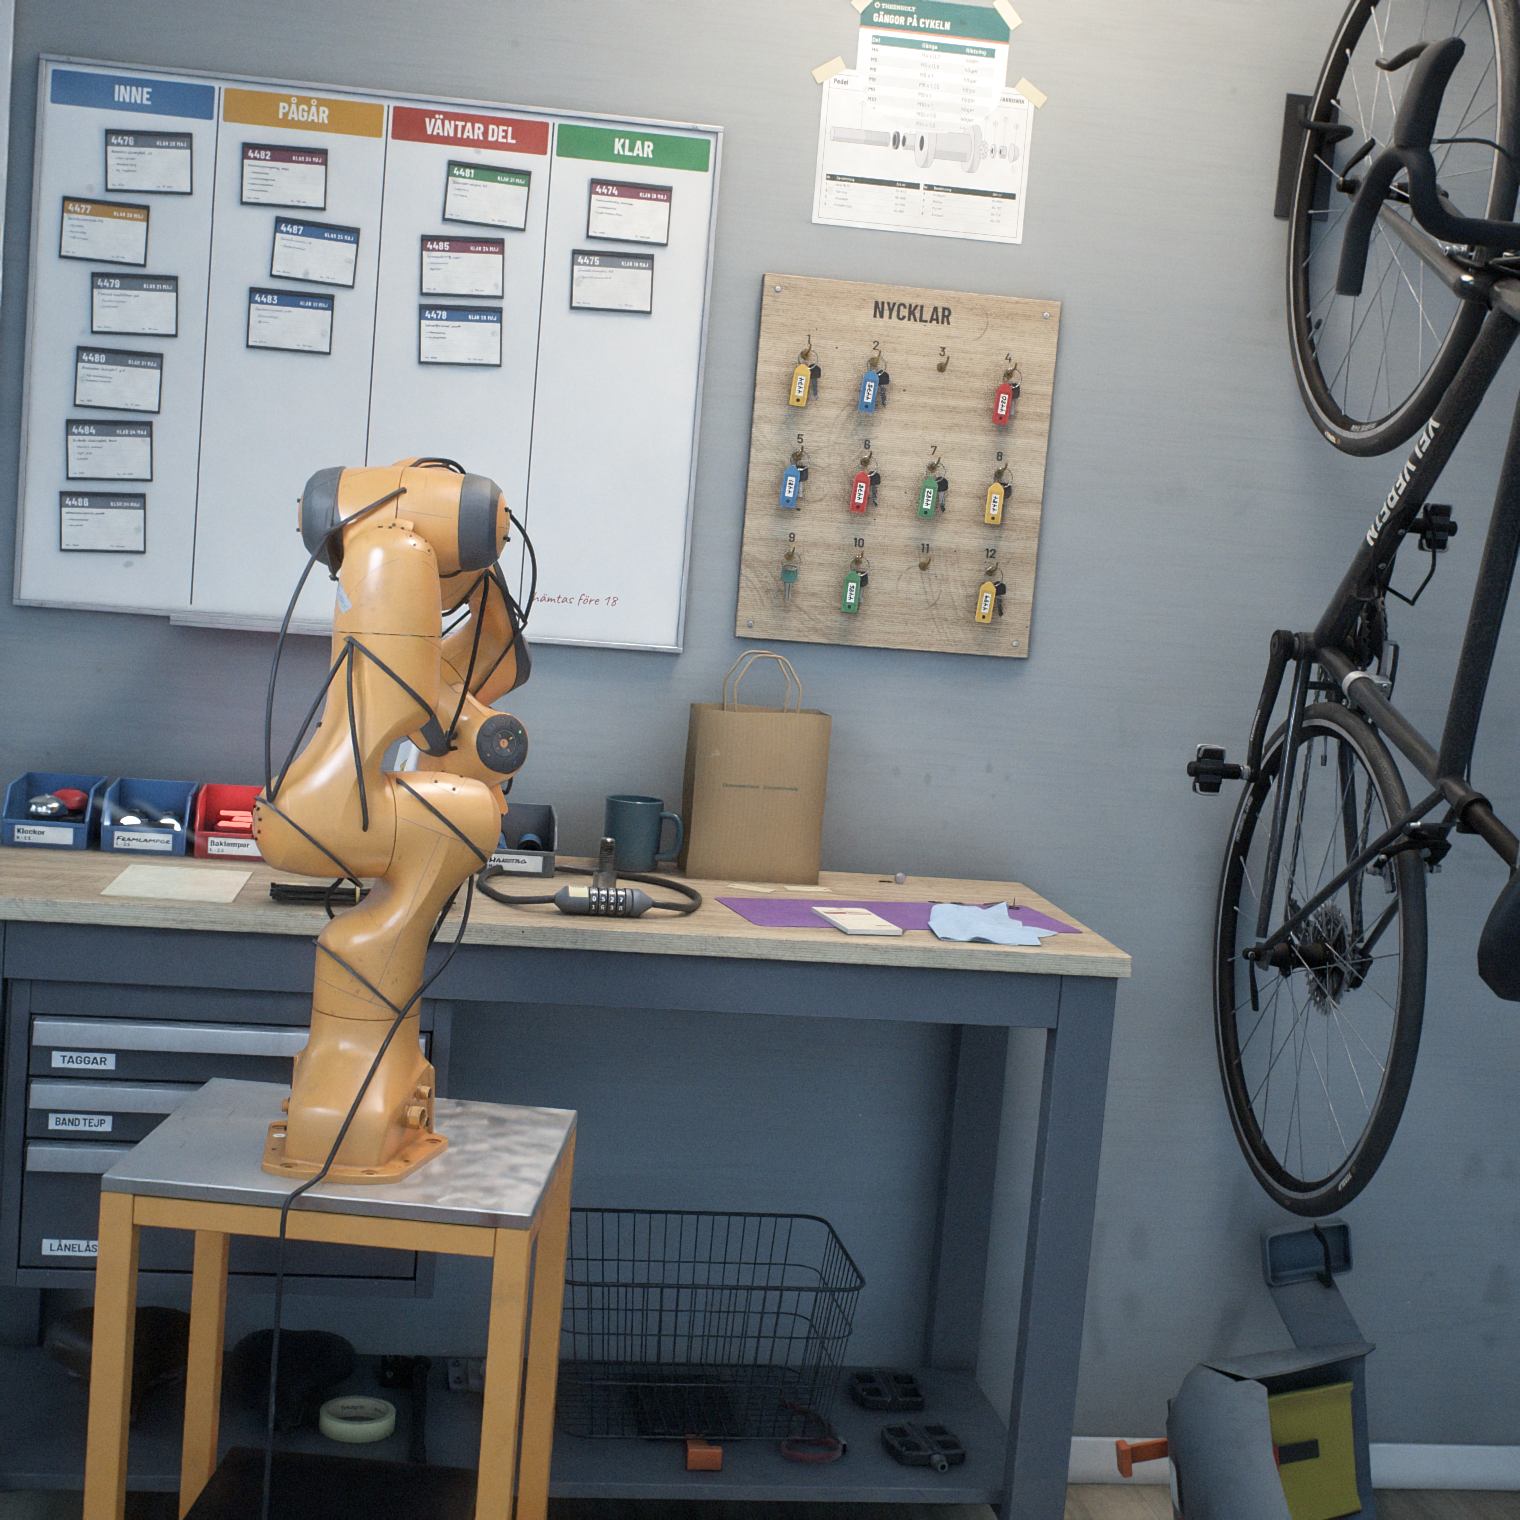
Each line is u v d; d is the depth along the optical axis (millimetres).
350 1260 2775
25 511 3111
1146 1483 3516
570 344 3192
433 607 2380
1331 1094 3501
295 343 3135
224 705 3192
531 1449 2647
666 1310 3247
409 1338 3333
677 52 3180
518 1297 2255
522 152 3153
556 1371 2650
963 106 3245
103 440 3113
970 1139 3343
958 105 3244
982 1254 3366
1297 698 3115
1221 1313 3515
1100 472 3337
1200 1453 2947
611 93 3174
